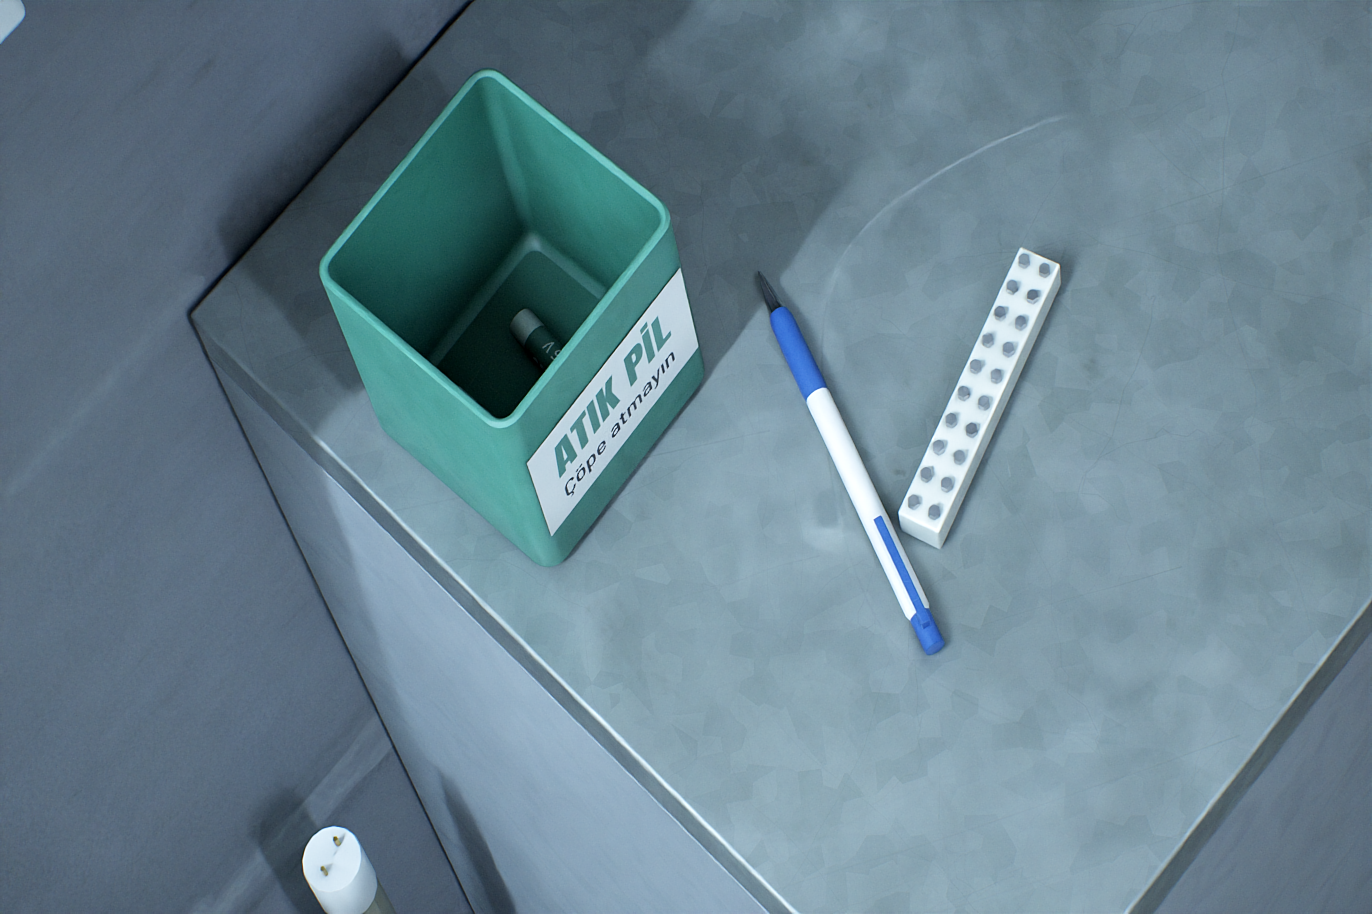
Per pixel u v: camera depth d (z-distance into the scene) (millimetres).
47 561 1258
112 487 1266
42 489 1230
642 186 1112
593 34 1257
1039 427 1170
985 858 1112
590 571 1172
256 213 1242
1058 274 1180
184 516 1318
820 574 1159
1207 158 1201
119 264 1191
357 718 1531
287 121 1226
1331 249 1181
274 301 1231
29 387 1189
